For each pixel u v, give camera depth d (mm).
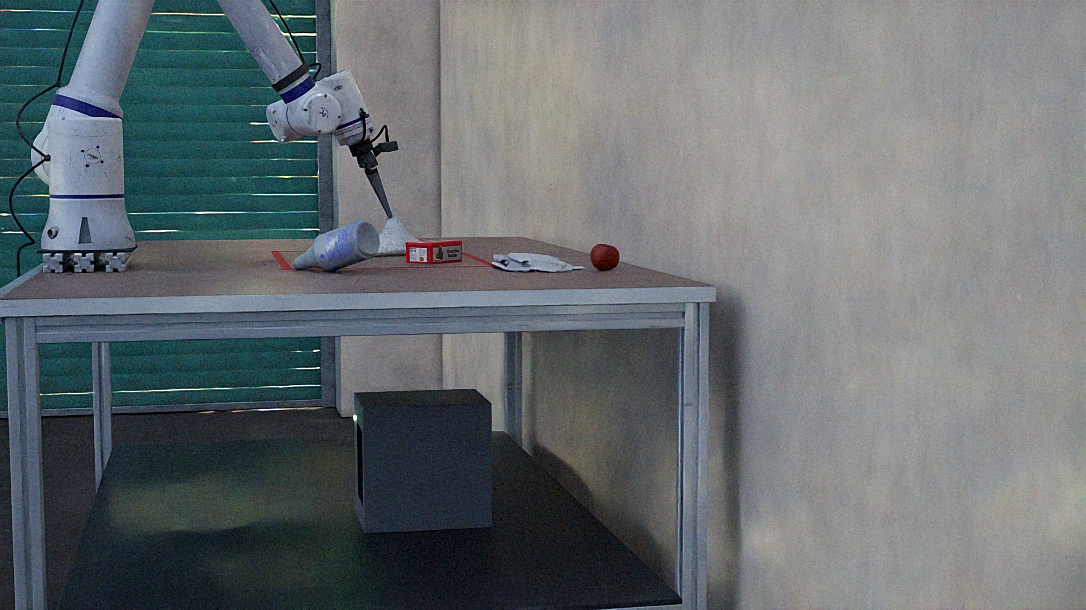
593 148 4028
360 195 6390
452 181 6178
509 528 3532
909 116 2266
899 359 2316
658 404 3518
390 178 6412
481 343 5642
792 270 2718
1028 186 1950
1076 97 1840
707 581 3209
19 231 6373
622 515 3835
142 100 6434
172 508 3734
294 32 6552
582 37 4113
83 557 3276
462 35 5881
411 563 3227
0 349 6398
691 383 2933
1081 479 1848
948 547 2178
